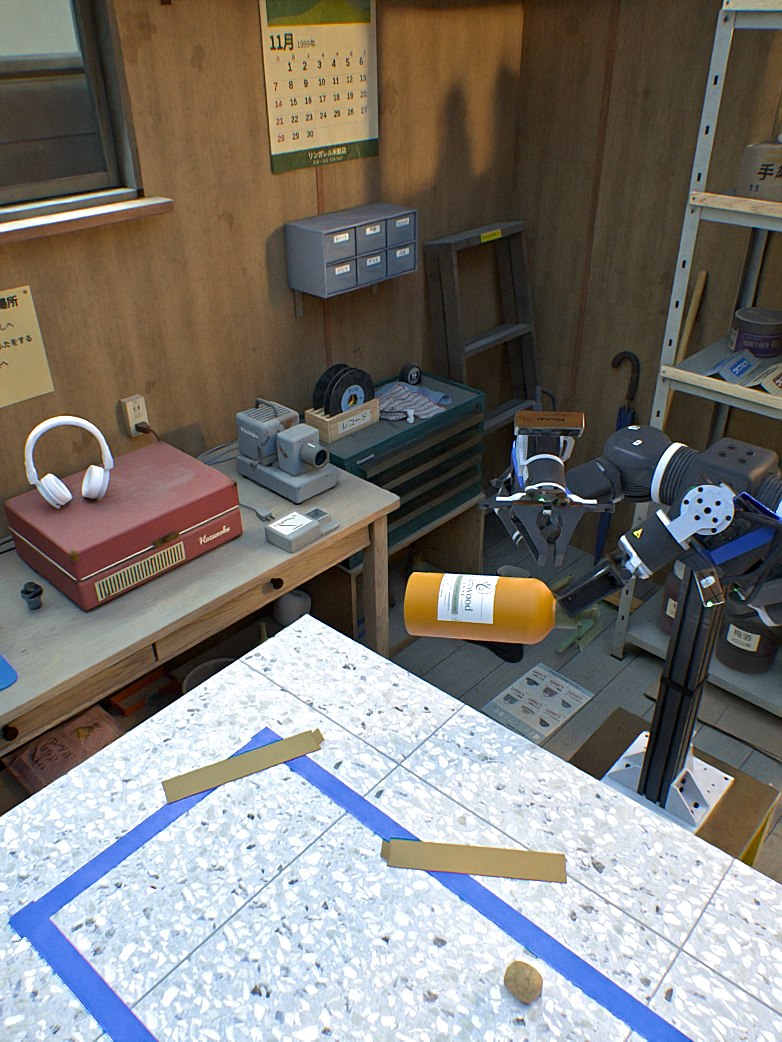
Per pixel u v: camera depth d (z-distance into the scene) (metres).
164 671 2.393
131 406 2.054
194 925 1.161
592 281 2.790
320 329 2.454
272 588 1.929
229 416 2.324
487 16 2.485
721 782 1.706
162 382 2.126
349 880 1.218
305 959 1.119
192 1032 1.041
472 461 2.628
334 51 2.136
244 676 1.584
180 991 1.084
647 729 1.844
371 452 2.308
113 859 1.250
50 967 1.112
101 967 1.112
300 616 2.243
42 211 1.755
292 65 2.062
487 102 2.618
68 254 1.832
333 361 2.540
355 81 2.217
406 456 2.372
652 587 3.075
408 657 2.762
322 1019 1.053
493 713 2.544
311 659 1.623
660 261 2.600
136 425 2.075
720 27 1.811
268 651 1.644
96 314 1.930
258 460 2.114
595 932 1.147
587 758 1.775
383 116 2.335
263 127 2.071
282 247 2.246
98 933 1.152
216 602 1.756
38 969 1.110
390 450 2.367
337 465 2.272
